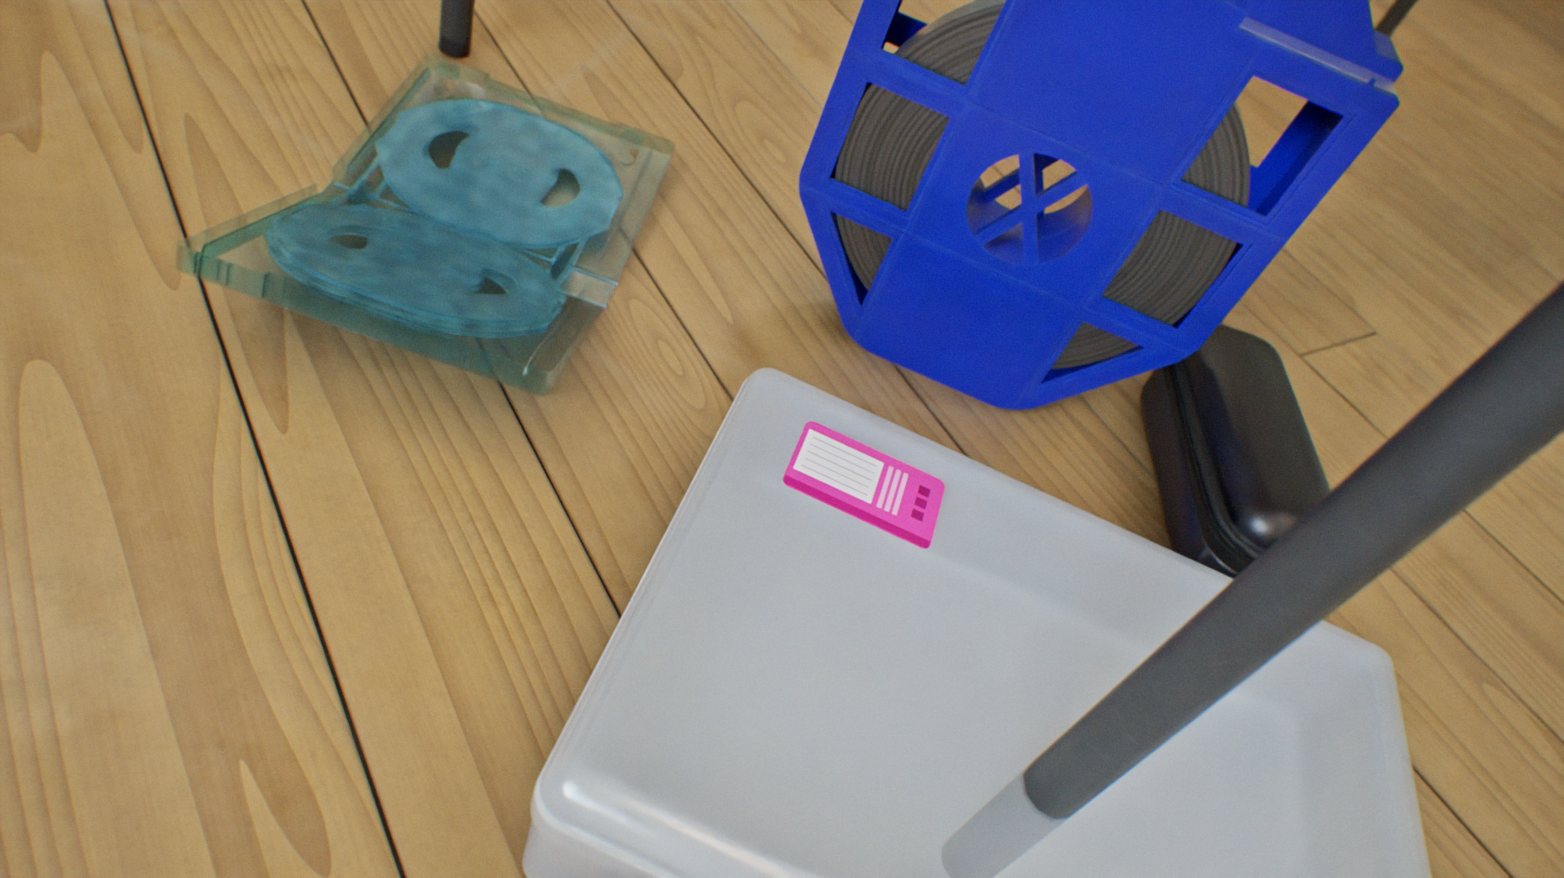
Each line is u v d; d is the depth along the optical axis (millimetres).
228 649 385
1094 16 457
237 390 467
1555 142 1313
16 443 415
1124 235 522
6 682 355
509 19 753
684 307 594
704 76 781
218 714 369
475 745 388
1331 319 817
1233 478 533
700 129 729
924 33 490
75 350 453
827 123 527
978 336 587
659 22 818
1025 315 569
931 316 587
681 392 547
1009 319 574
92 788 341
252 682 380
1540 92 1453
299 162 580
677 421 532
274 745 367
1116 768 325
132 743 354
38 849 325
